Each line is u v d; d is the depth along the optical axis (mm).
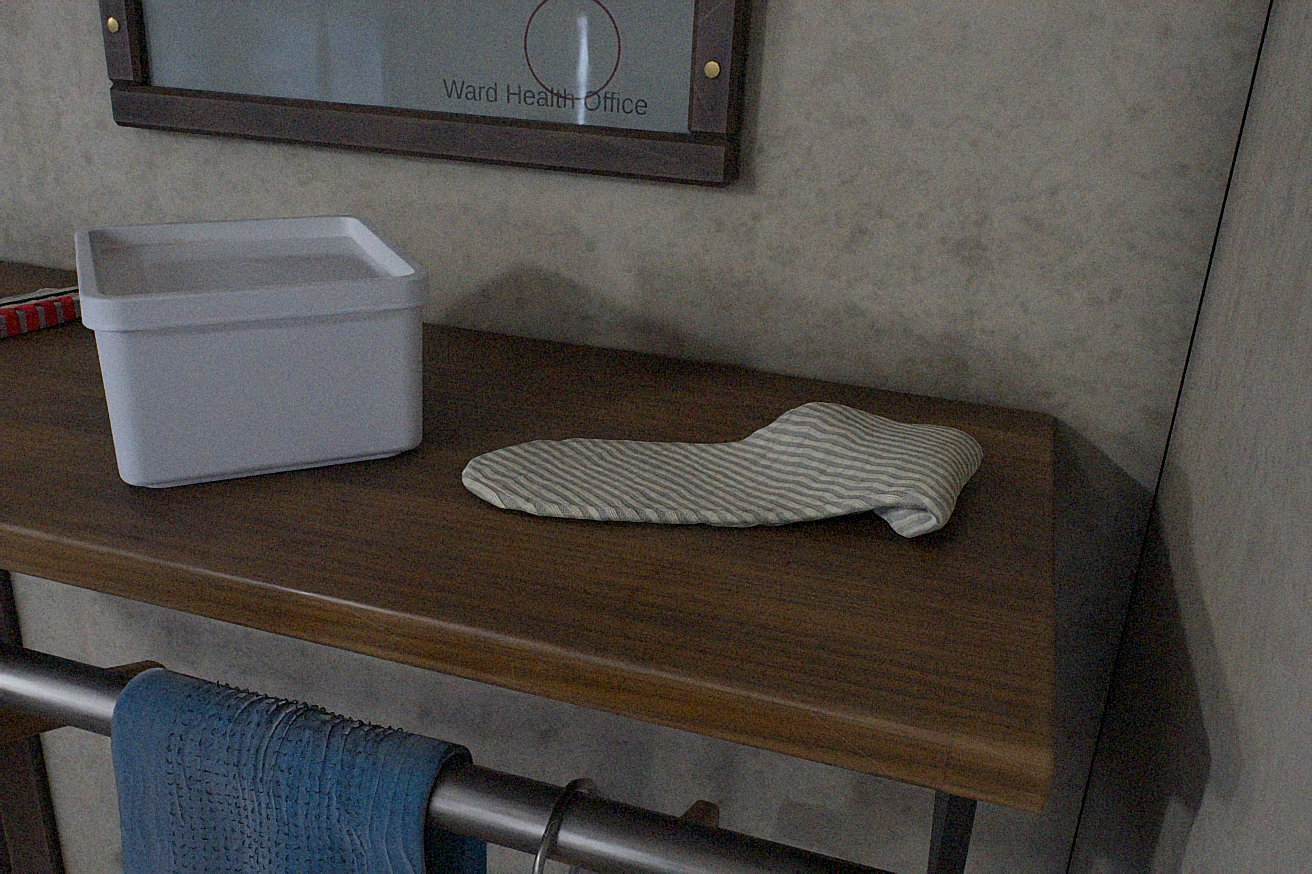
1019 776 296
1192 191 481
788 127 524
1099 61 475
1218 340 445
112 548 370
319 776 419
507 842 406
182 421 398
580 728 683
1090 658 567
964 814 328
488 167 576
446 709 711
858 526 408
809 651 331
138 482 400
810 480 419
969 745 297
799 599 358
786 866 381
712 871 384
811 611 352
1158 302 500
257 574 357
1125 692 525
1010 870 624
